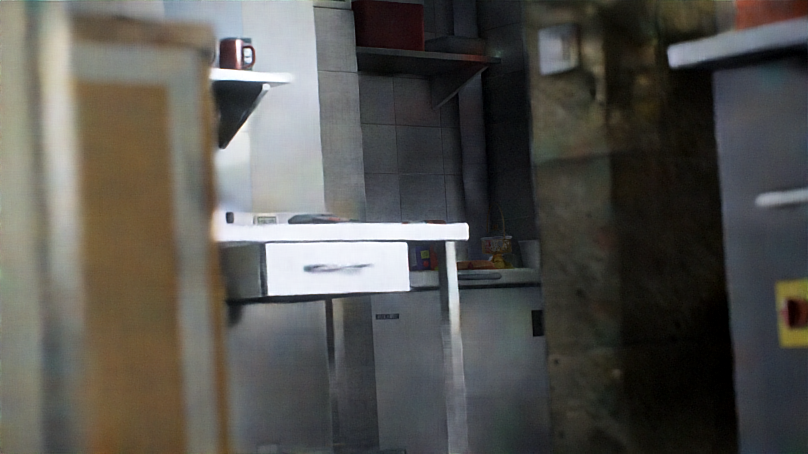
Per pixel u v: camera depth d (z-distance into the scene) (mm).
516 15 7971
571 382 3525
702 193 3608
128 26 1723
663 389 3486
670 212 3544
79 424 956
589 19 3489
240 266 4529
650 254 3499
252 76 4884
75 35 1686
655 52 3550
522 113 7945
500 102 8045
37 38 965
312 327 5247
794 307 2677
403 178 7895
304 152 5284
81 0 1772
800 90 2702
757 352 2761
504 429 7185
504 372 7211
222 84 4914
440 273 4868
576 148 3514
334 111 6443
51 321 956
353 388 6389
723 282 3617
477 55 7732
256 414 5100
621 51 3498
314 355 5243
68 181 965
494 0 8072
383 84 7871
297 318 5217
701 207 3602
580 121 3505
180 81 1764
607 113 3466
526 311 7314
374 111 7826
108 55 1716
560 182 3549
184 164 1758
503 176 8032
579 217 3512
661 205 3527
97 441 1677
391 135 7874
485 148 8115
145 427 1710
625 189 3474
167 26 1750
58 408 953
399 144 7898
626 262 3462
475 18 8089
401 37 7523
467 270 7128
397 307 6900
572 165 3528
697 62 2749
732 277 2795
